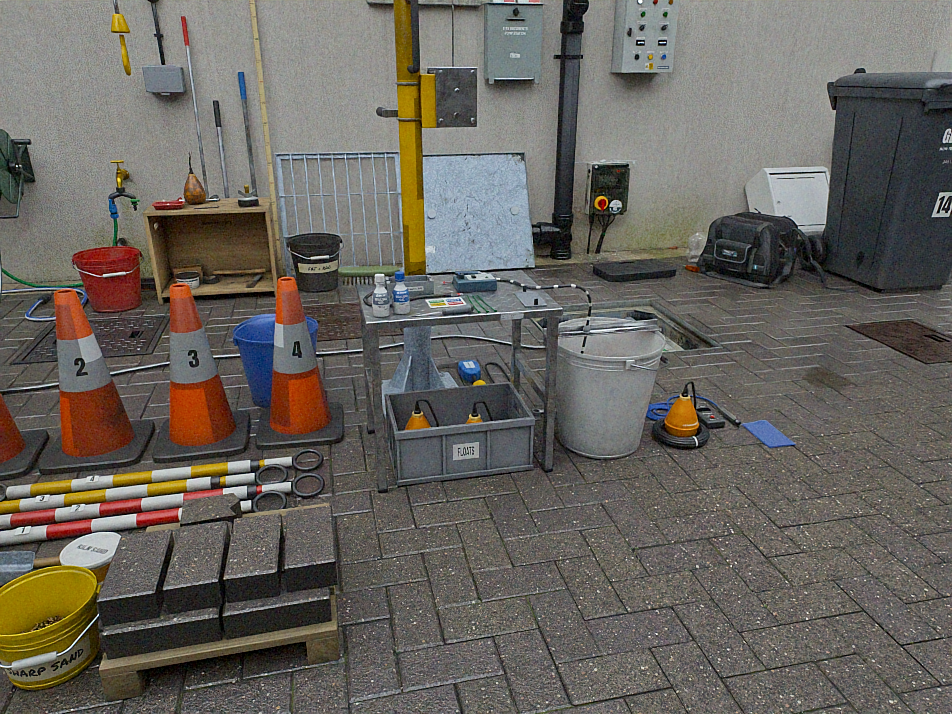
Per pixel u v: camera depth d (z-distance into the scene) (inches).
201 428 84.53
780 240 151.68
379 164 157.79
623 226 176.64
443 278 84.32
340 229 161.21
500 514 73.85
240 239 147.70
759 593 63.09
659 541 69.74
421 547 68.73
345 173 156.85
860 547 69.17
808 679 54.40
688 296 143.82
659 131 169.75
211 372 84.41
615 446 83.14
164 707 51.92
